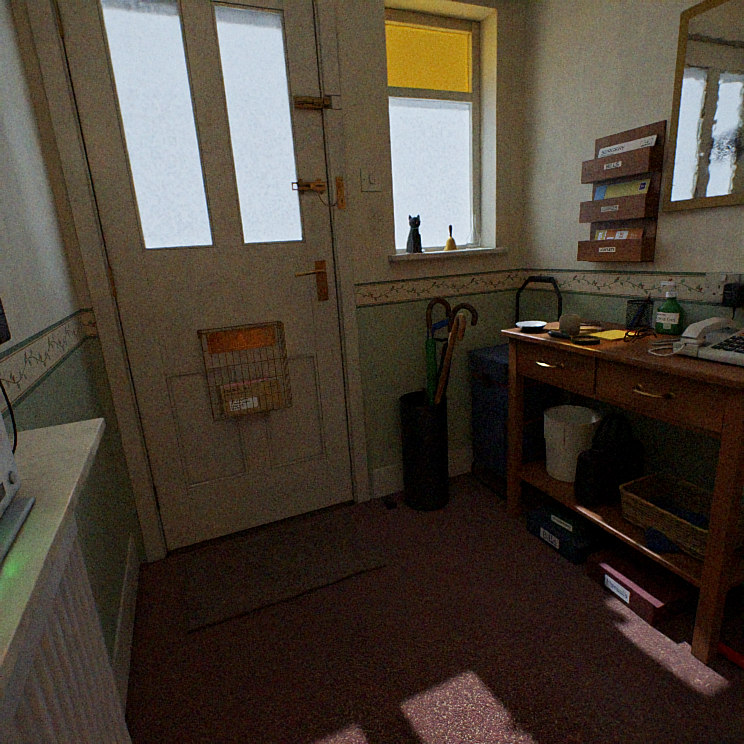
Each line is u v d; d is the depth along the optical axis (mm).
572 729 1073
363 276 1870
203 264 1635
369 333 1934
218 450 1810
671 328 1463
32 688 492
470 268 2063
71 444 662
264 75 1602
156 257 1571
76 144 1398
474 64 1984
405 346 2015
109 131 1446
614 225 1682
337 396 1950
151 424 1678
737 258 1342
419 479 1949
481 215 2148
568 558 1627
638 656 1246
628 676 1192
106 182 1471
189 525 1814
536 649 1287
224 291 1682
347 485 2062
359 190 1789
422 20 1856
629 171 1532
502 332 1720
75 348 1344
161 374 1656
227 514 1867
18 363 868
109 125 1443
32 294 1029
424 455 1914
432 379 1959
